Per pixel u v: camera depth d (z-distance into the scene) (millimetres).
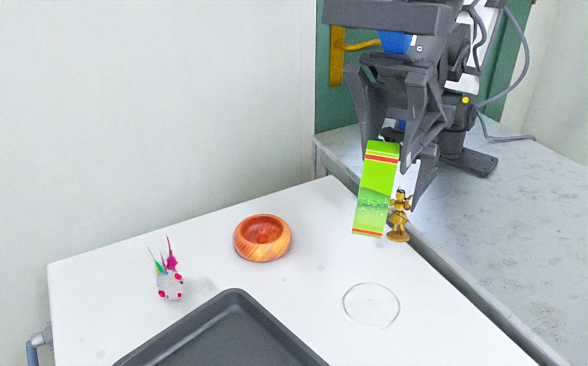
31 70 763
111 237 1007
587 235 744
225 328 635
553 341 581
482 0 726
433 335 623
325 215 842
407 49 473
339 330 633
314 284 703
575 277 670
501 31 1462
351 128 1064
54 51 769
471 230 760
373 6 424
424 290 689
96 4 770
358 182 905
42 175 857
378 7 421
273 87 1056
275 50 1011
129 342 624
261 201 882
